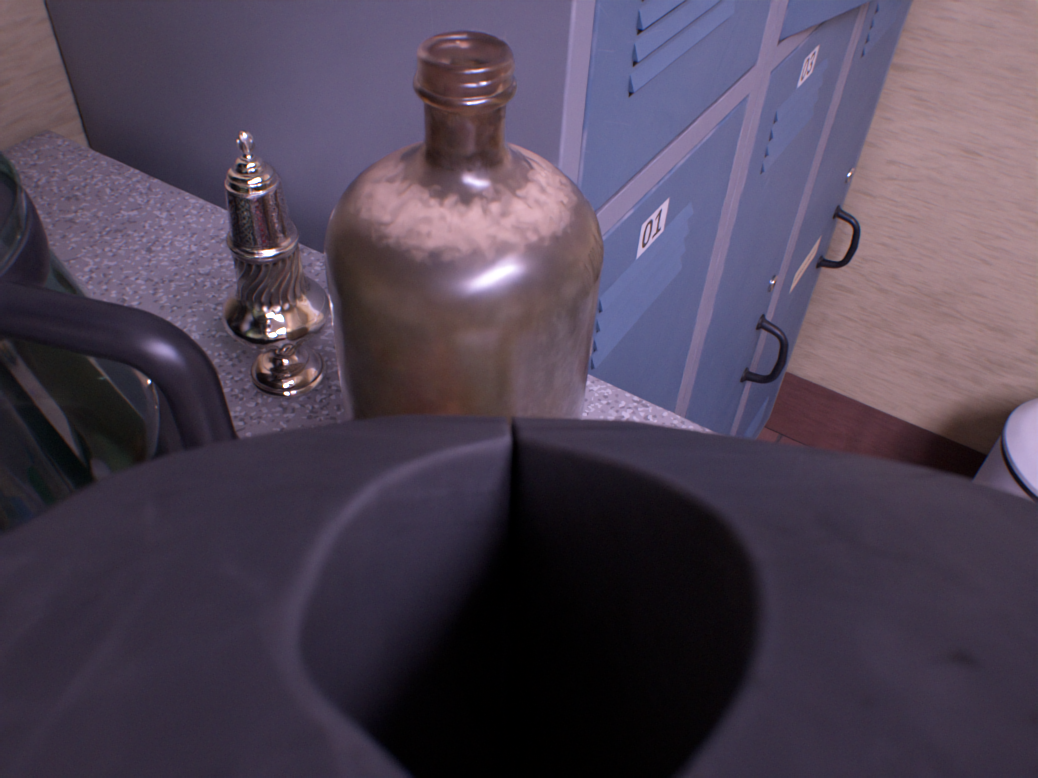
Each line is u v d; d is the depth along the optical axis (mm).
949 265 1316
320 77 465
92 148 628
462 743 75
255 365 430
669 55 470
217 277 488
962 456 1496
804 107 813
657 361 728
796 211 1004
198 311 467
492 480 73
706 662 51
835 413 1589
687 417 941
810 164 961
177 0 489
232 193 356
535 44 383
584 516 67
